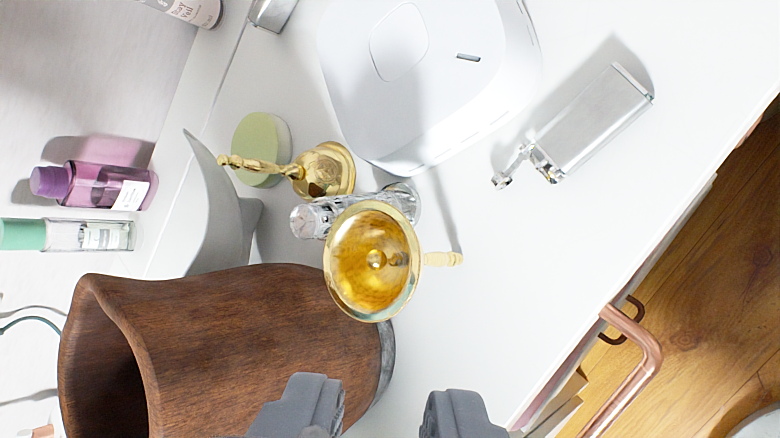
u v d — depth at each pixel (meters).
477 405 0.094
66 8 0.452
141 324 0.223
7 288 0.569
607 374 0.974
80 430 0.265
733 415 0.852
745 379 0.843
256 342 0.255
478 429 0.086
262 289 0.281
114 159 0.564
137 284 0.253
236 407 0.240
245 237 0.419
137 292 0.245
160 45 0.526
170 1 0.449
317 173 0.368
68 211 0.564
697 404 0.883
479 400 0.096
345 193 0.384
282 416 0.083
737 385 0.850
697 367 0.885
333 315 0.295
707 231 0.884
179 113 0.537
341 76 0.337
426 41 0.297
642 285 0.943
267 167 0.344
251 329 0.257
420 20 0.300
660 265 0.927
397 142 0.306
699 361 0.884
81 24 0.467
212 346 0.239
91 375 0.277
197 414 0.224
